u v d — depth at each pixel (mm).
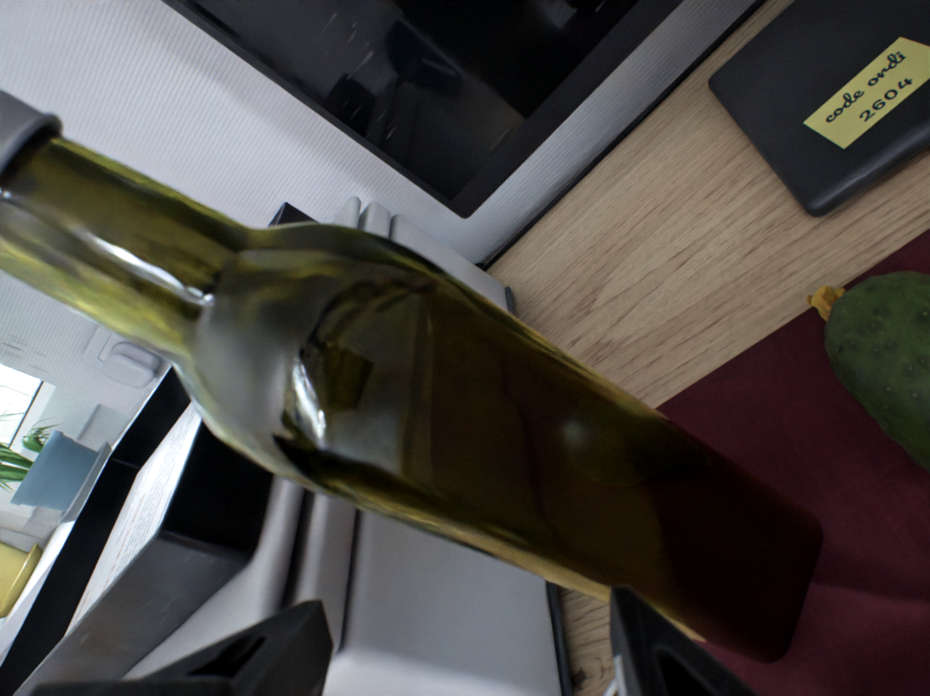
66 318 583
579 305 389
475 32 280
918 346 165
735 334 278
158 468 440
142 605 225
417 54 287
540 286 440
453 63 290
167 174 484
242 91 441
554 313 408
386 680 208
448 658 218
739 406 257
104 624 234
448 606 233
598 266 393
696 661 111
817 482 216
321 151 475
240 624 192
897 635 177
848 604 190
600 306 370
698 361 288
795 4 338
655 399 298
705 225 330
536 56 287
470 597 244
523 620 256
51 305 571
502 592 258
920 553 182
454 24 277
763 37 347
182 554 203
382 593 216
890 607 181
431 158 325
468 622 235
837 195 257
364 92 300
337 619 199
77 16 403
